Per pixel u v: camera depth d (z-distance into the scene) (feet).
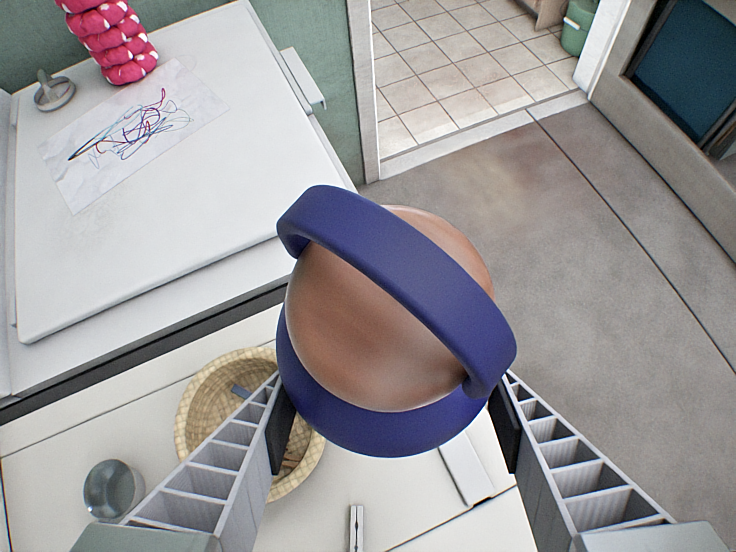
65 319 1.826
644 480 4.056
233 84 2.404
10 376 1.800
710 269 5.004
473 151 6.019
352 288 0.305
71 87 2.485
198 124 2.276
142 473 1.594
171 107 2.358
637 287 4.974
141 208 2.055
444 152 6.041
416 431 0.394
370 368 0.288
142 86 2.469
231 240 1.935
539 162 5.870
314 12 3.575
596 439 4.278
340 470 1.565
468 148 6.046
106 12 2.069
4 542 1.472
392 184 5.851
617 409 4.390
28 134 2.390
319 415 0.408
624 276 5.048
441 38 7.189
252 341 1.807
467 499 1.463
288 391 0.436
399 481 1.535
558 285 5.058
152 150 2.219
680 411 4.315
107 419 1.694
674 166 5.330
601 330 4.781
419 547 1.434
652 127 5.409
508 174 5.809
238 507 0.321
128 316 1.895
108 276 1.899
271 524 1.495
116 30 2.190
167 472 1.592
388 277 0.215
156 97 2.410
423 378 0.285
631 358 4.614
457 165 5.926
